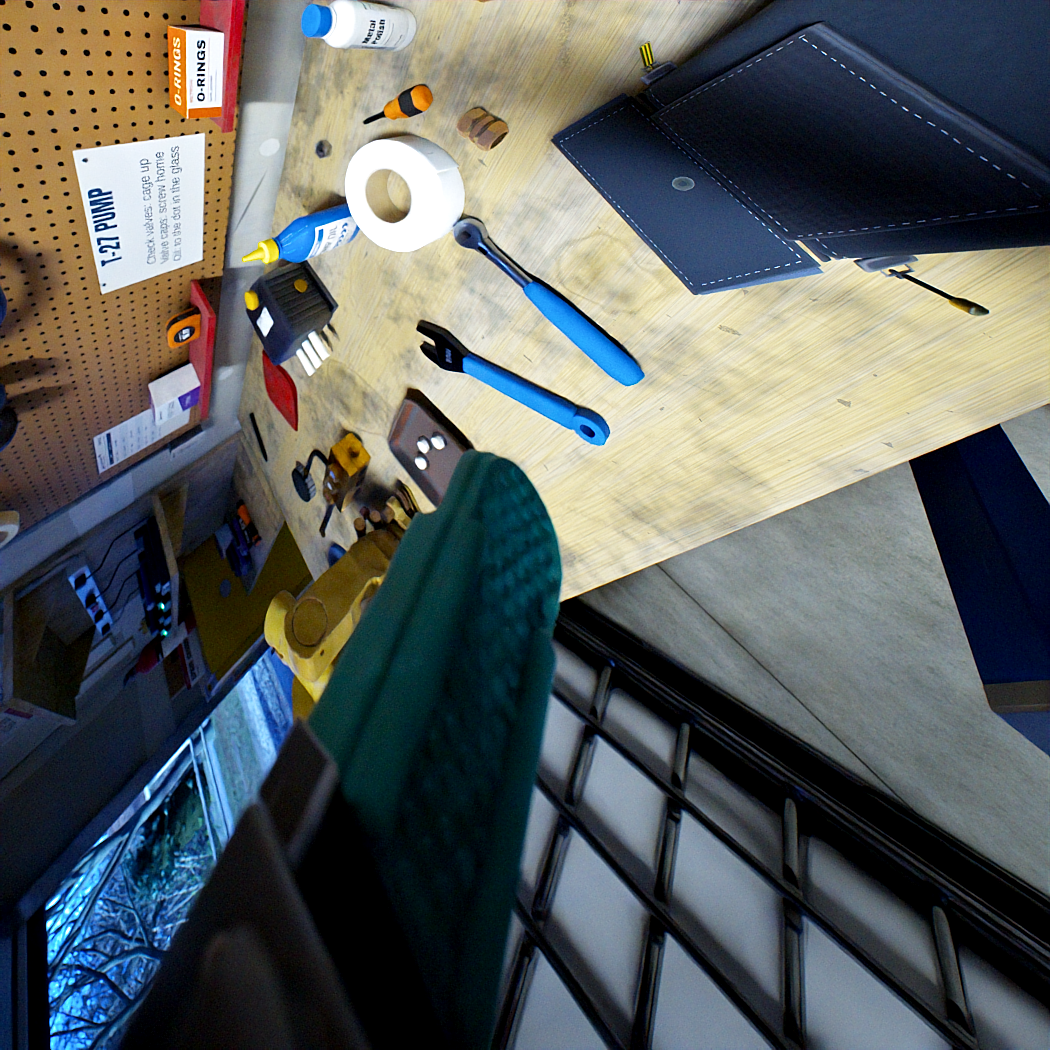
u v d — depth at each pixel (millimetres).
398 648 63
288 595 511
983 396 192
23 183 453
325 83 592
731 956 655
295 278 697
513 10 346
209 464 1335
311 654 417
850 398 226
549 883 759
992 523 243
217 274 776
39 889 1732
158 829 17953
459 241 414
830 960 631
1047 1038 546
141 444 958
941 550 252
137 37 443
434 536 78
